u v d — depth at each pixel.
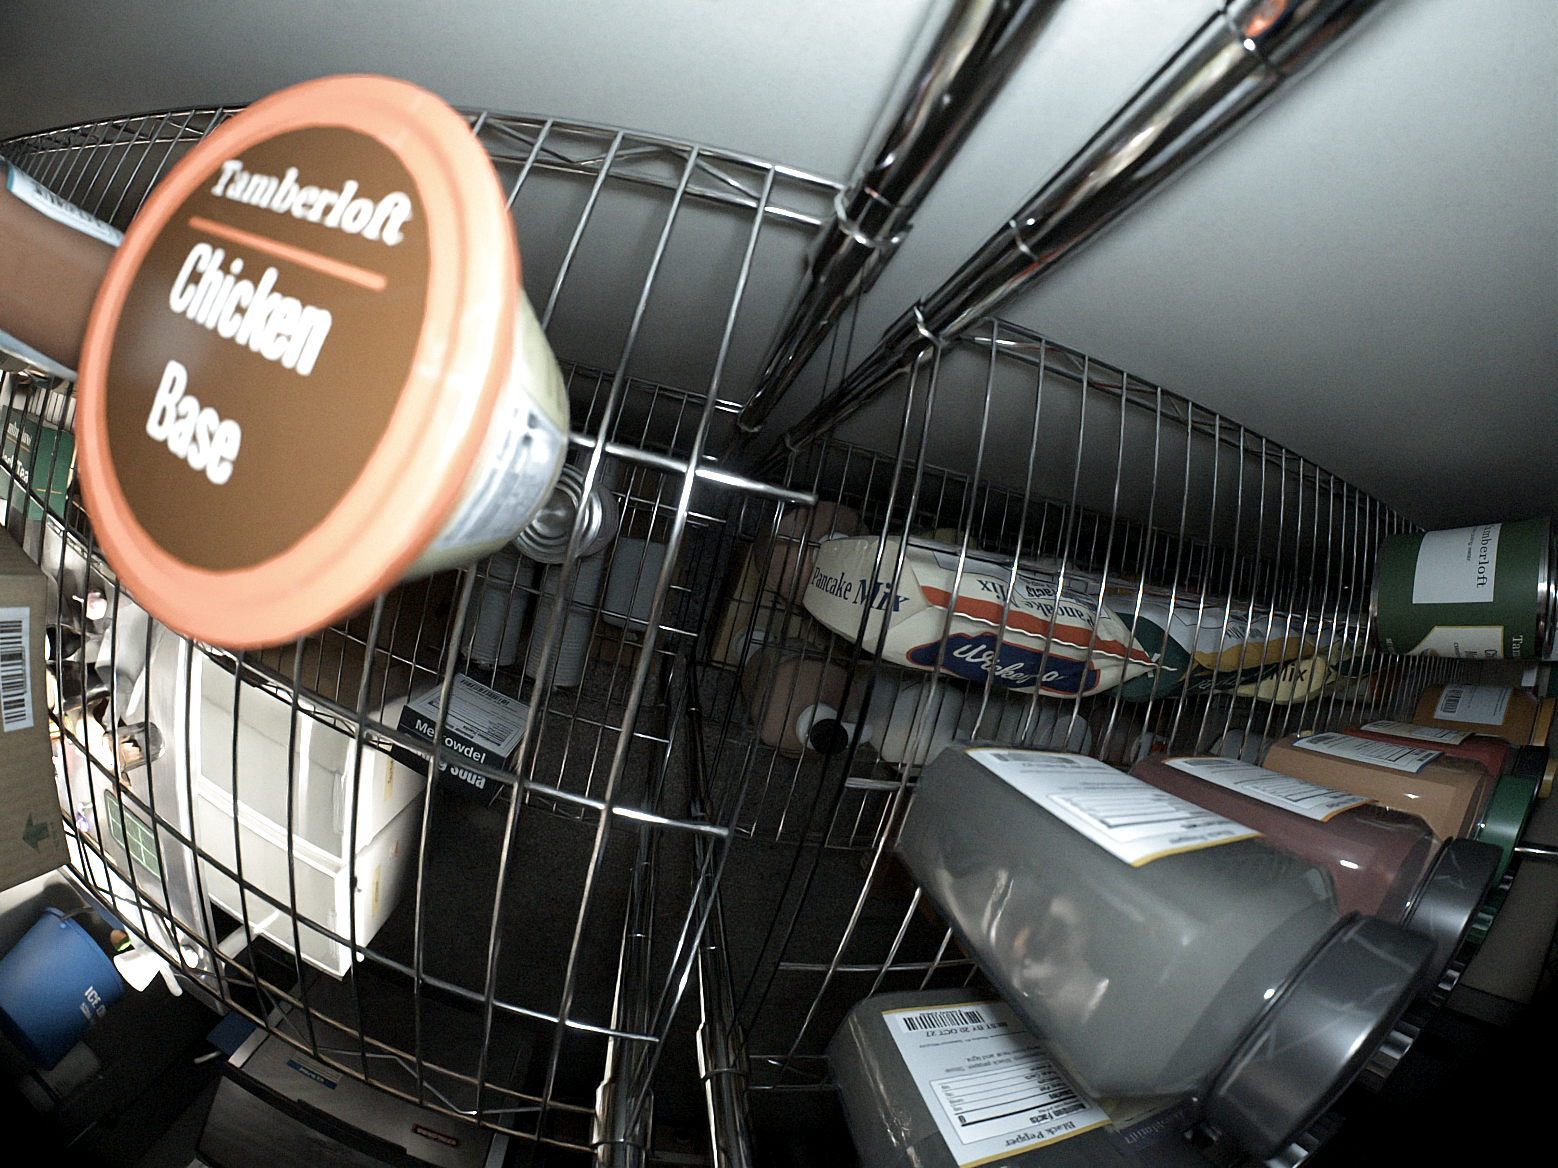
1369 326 0.157
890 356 0.278
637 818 0.145
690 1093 1.118
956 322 0.222
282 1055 0.487
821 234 0.201
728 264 0.327
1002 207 0.209
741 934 1.300
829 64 0.163
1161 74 0.087
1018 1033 0.140
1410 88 0.059
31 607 0.108
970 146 0.181
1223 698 1.004
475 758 0.351
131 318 0.063
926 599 0.312
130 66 0.154
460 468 0.068
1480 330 0.102
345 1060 0.596
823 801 1.408
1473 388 0.132
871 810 1.413
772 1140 1.061
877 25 0.141
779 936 1.308
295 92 0.071
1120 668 0.298
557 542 0.395
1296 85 0.089
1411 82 0.057
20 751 0.080
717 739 1.419
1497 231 0.063
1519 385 0.099
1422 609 0.195
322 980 0.853
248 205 0.069
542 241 0.347
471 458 0.070
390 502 0.062
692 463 0.162
